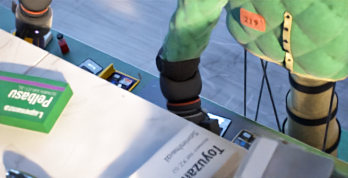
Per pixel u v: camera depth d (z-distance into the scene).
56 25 3.003
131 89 1.509
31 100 0.926
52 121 0.911
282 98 2.411
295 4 1.191
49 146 0.891
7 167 0.875
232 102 2.440
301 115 1.615
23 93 0.941
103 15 2.996
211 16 0.904
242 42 1.409
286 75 2.496
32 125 0.904
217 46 2.694
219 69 2.588
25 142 0.904
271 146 0.684
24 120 0.901
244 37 1.382
